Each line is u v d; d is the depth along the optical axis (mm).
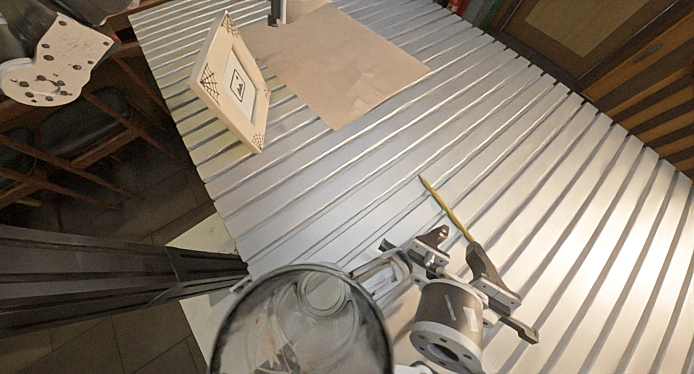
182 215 1087
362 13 505
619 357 217
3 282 113
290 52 428
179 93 378
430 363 216
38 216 1051
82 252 164
